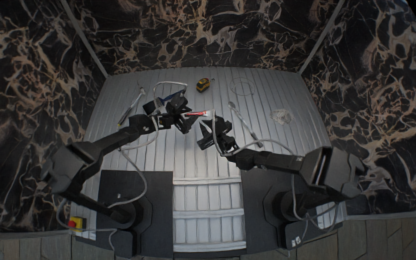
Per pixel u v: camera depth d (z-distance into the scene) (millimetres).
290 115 777
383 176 363
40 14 293
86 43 644
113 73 932
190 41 774
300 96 867
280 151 703
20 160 318
